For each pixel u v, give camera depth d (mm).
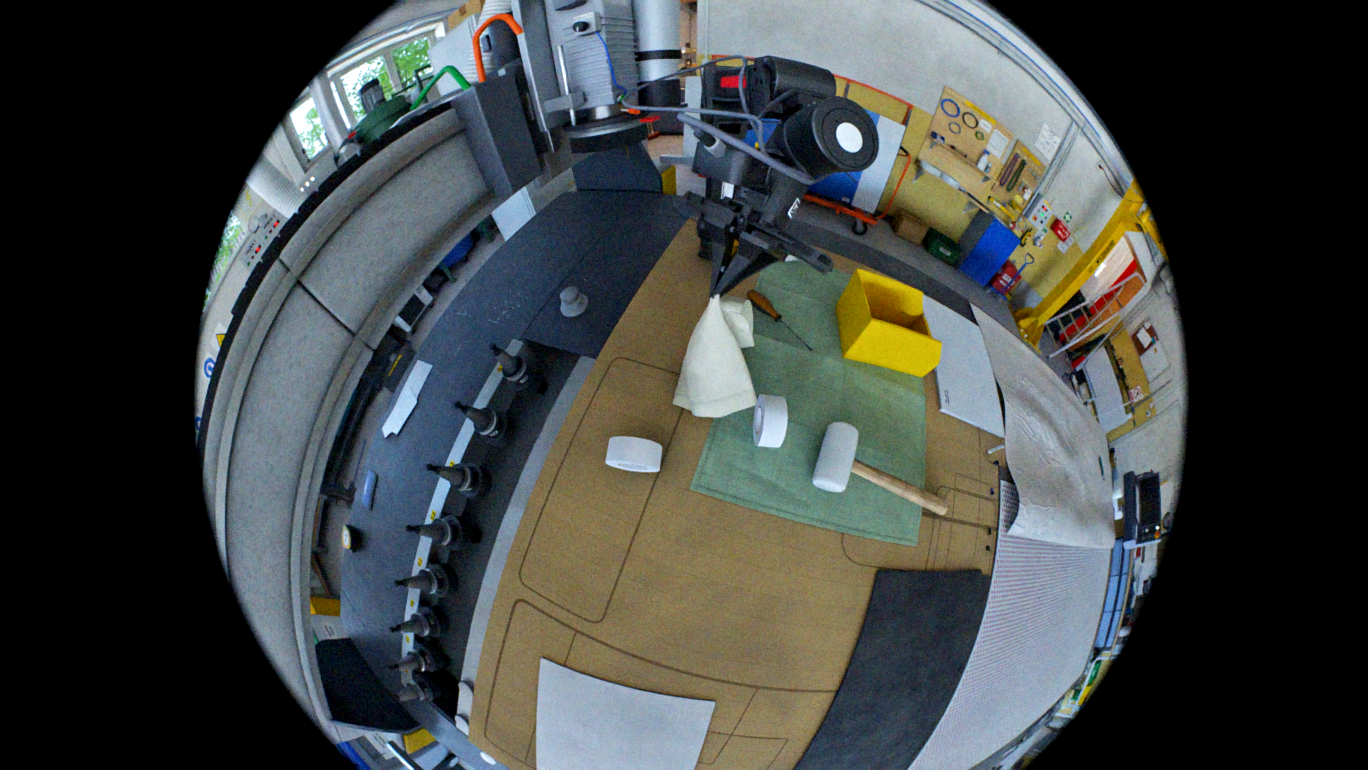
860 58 877
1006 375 528
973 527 367
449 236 331
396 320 1453
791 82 122
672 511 415
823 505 413
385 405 1410
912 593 327
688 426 472
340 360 201
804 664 299
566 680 280
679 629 336
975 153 1040
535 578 359
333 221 101
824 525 399
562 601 347
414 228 262
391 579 313
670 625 339
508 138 290
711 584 367
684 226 717
